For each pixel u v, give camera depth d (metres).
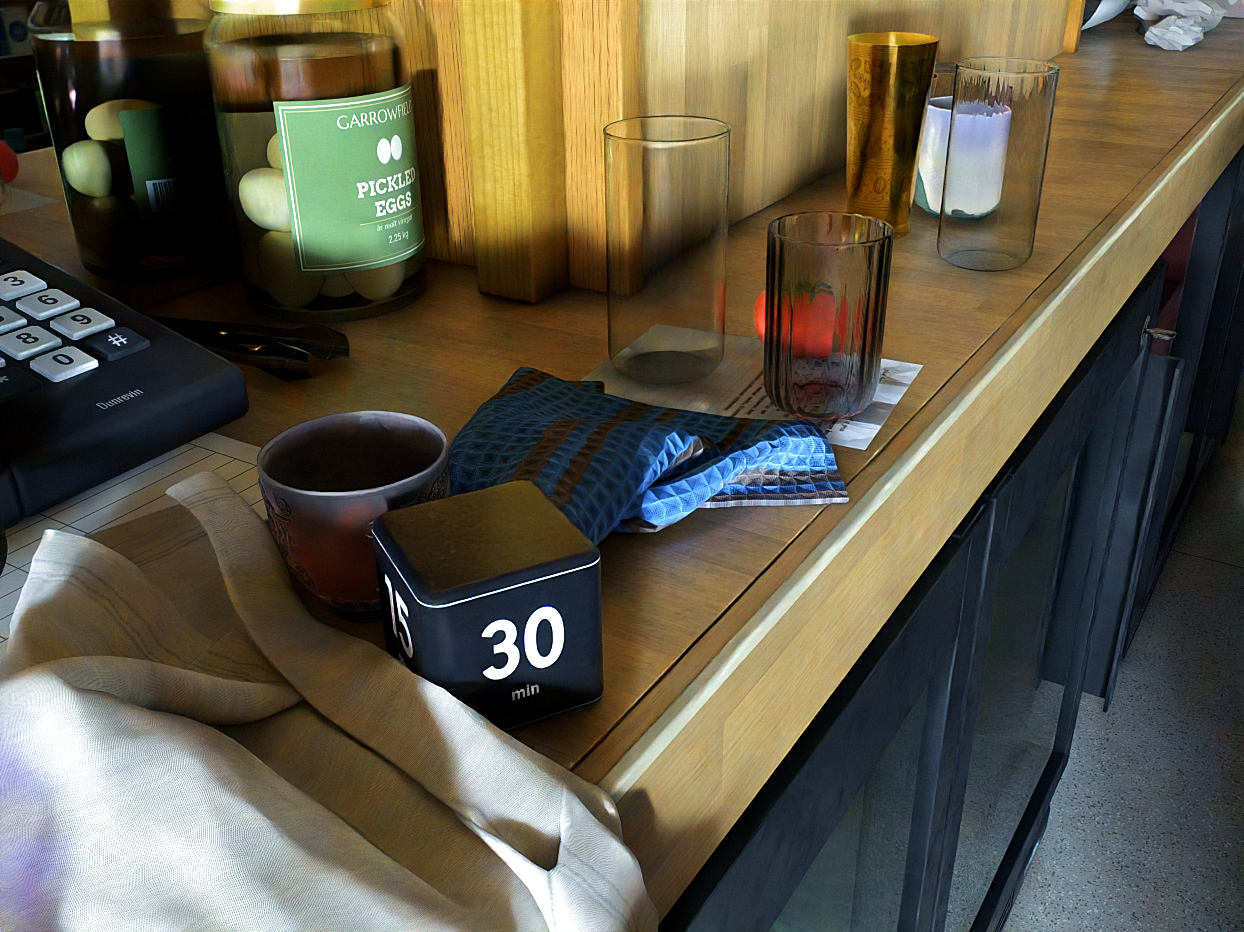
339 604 0.478
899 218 0.957
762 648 0.492
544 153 0.799
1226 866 1.628
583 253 0.846
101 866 0.308
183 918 0.302
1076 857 1.645
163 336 0.605
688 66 0.879
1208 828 1.691
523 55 0.756
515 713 0.422
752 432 0.633
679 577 0.519
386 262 0.799
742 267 0.900
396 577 0.413
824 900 0.958
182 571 0.482
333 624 0.490
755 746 0.513
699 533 0.552
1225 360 2.168
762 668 0.497
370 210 0.777
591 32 0.773
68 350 0.573
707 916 0.497
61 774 0.312
